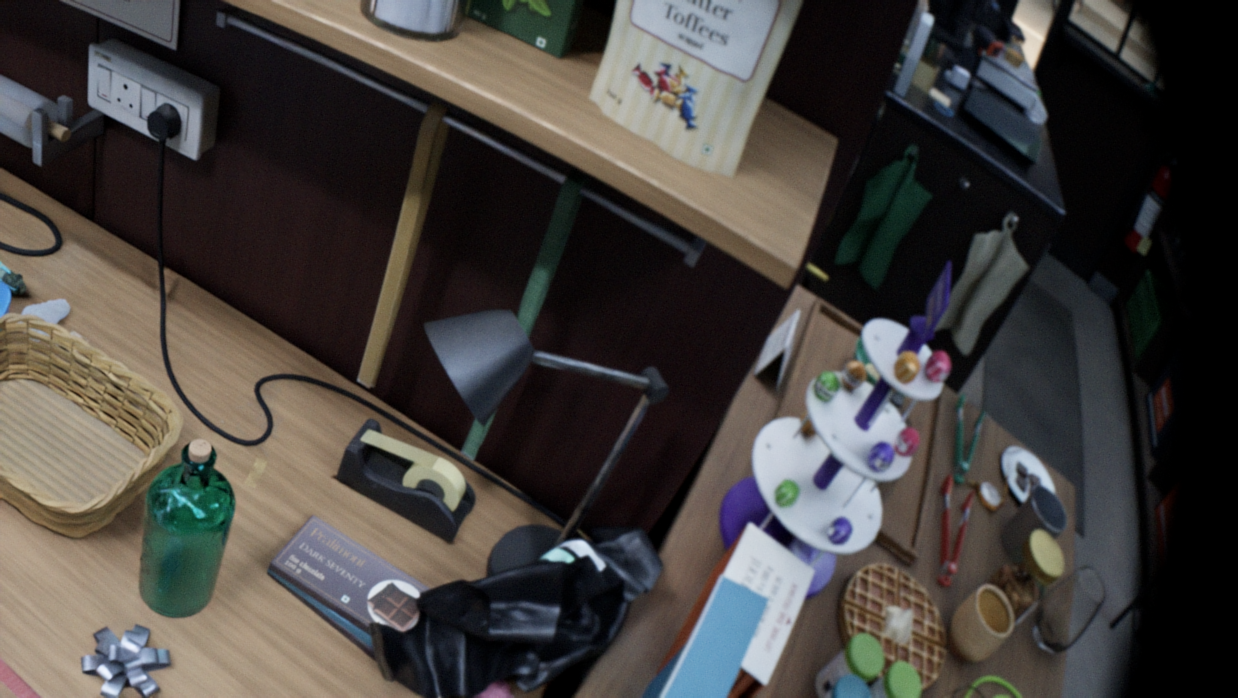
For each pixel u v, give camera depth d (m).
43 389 1.176
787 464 0.873
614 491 0.965
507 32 0.686
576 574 0.810
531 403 1.004
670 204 0.550
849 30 0.568
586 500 0.873
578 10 0.645
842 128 0.610
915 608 0.817
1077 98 2.446
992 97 1.870
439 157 0.882
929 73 1.782
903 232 1.838
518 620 0.806
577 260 0.880
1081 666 1.492
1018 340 2.418
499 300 0.976
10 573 1.001
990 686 0.731
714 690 0.618
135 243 1.378
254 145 1.128
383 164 1.006
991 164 1.606
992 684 0.732
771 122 0.621
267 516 1.048
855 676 0.714
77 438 1.120
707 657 0.643
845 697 0.702
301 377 1.185
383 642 0.895
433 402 1.114
